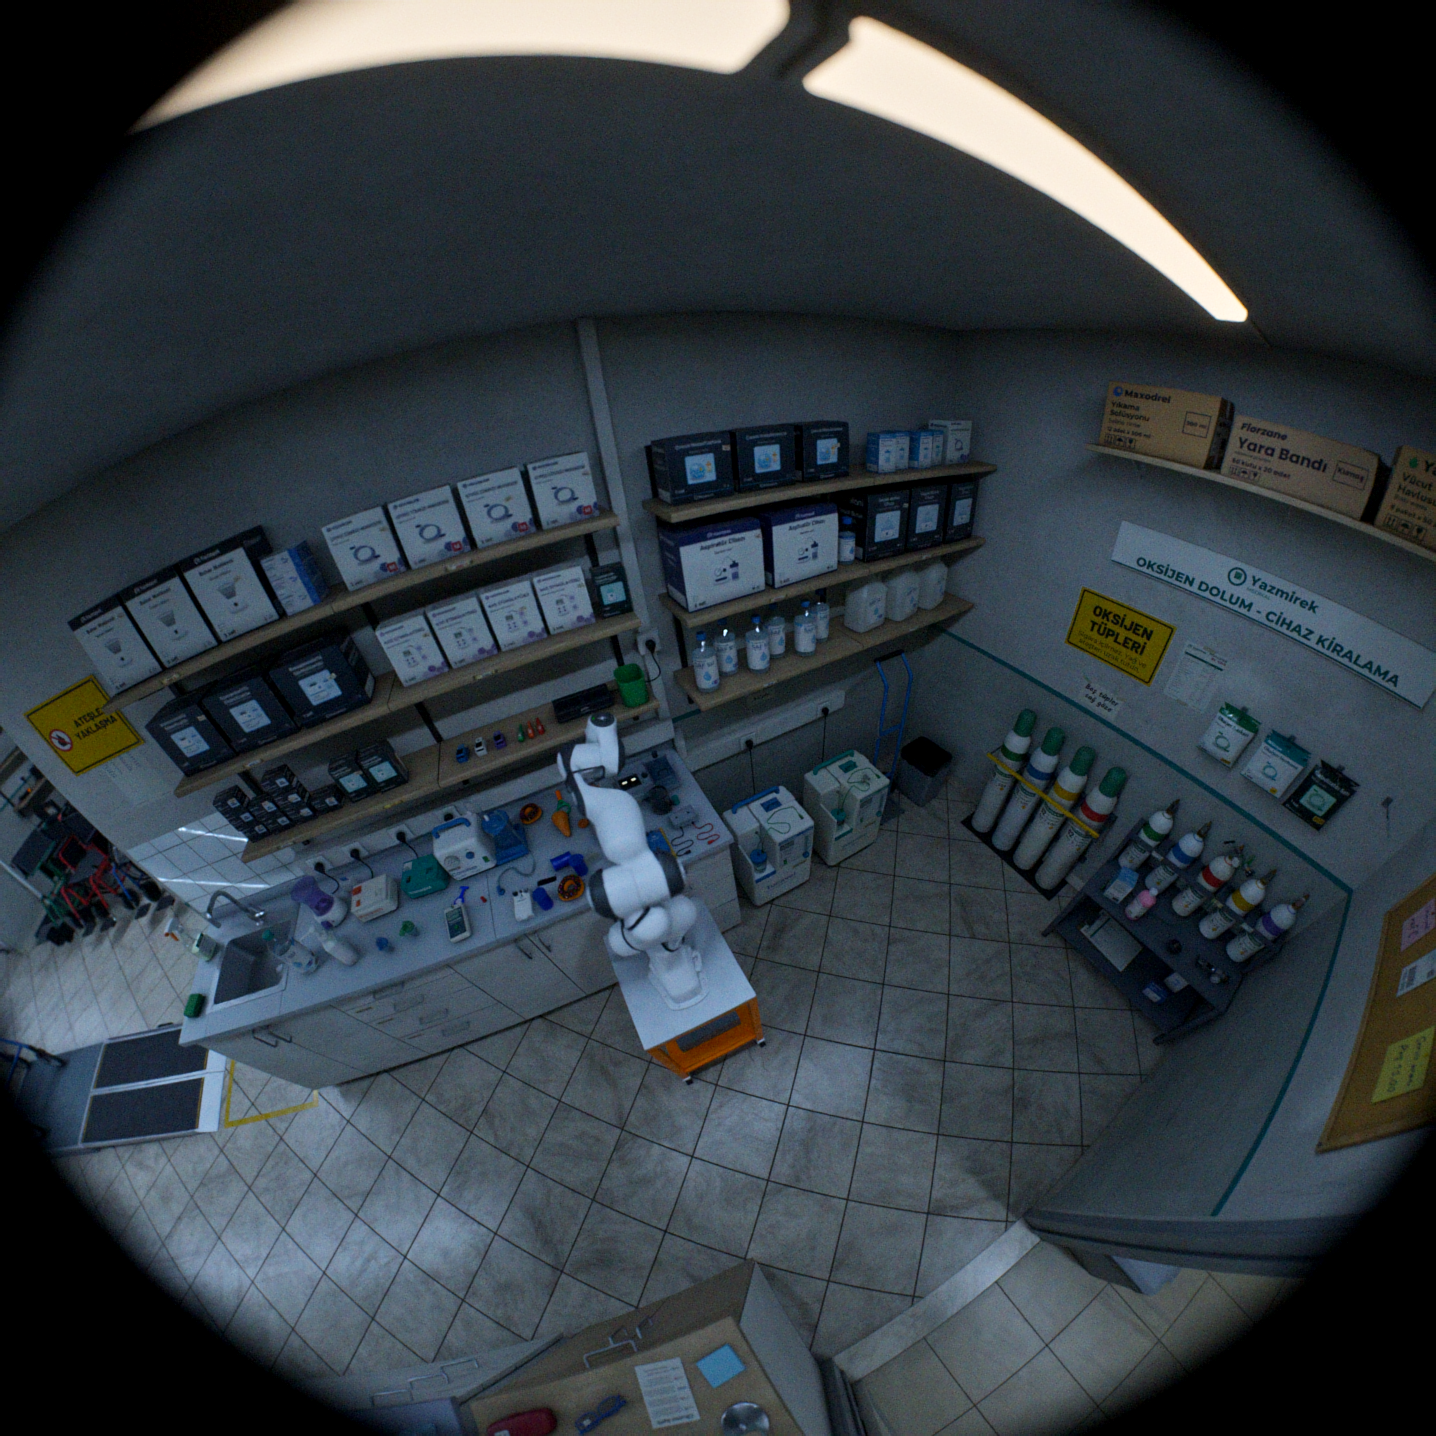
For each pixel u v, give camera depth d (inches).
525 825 69.83
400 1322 28.18
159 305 9.23
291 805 46.40
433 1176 48.54
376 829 60.13
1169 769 59.47
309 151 6.35
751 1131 57.05
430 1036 60.39
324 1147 48.44
